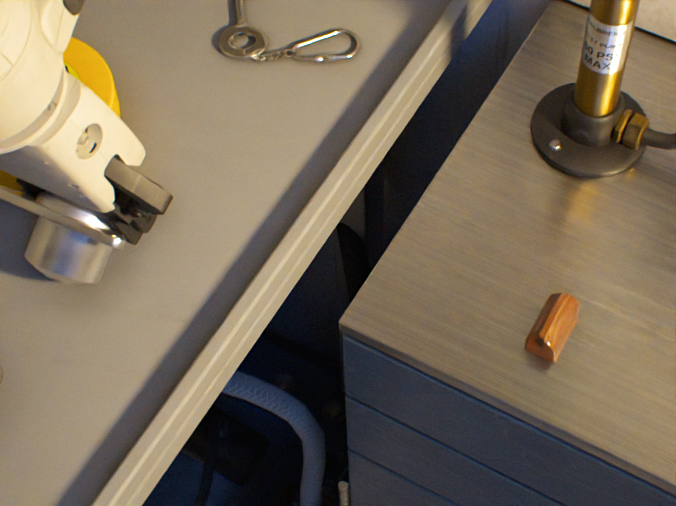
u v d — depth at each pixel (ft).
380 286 2.955
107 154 2.602
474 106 3.995
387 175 4.505
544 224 3.034
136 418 2.850
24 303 3.005
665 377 2.825
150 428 2.764
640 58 3.287
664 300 2.924
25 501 2.756
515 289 2.945
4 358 2.932
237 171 3.188
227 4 3.469
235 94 3.312
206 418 4.993
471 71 3.882
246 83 3.330
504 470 3.039
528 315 2.910
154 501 5.793
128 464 2.723
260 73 3.346
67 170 2.533
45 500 2.756
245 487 5.819
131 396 2.878
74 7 2.404
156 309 2.991
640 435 2.756
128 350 2.937
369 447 3.329
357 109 3.281
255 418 5.365
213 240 3.085
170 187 3.166
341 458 5.230
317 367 5.419
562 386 2.818
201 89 3.322
